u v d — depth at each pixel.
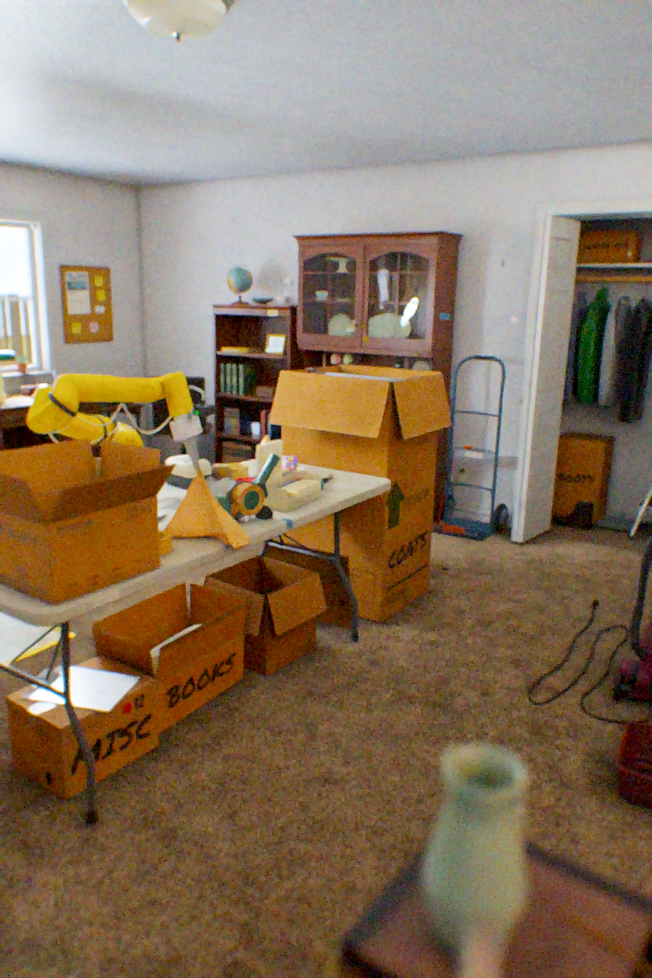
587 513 5.125
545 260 4.369
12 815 2.222
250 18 2.535
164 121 4.066
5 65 3.122
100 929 1.830
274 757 2.530
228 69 3.110
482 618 3.679
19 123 4.190
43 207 5.767
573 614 3.750
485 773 0.797
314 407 3.489
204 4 2.283
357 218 5.377
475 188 4.860
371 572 3.564
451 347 5.126
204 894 1.943
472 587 4.071
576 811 2.296
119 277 6.477
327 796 2.337
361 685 3.017
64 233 5.956
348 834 2.175
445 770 0.756
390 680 3.062
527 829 2.210
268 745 2.599
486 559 4.522
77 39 2.783
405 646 3.363
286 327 5.877
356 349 5.210
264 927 1.848
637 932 0.817
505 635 3.495
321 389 3.483
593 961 0.779
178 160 5.231
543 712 2.844
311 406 3.498
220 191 6.013
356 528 3.563
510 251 4.812
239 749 2.571
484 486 5.226
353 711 2.822
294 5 2.414
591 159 4.440
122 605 3.736
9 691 2.912
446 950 0.784
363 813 2.265
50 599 1.904
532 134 4.186
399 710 2.837
